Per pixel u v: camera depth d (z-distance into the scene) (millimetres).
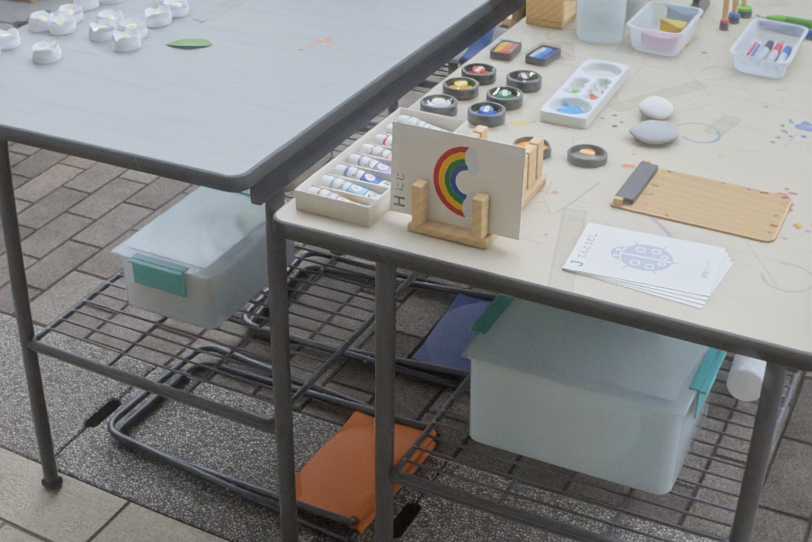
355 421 2106
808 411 2143
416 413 2162
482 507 1552
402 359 2251
